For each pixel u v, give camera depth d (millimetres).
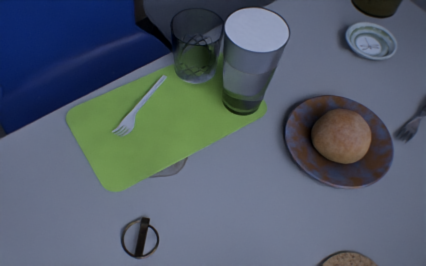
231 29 534
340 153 584
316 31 777
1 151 592
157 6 1185
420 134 660
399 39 782
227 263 526
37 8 912
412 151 641
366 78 719
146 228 534
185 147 614
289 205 577
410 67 742
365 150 590
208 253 532
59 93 1009
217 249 536
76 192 566
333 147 584
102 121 629
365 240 555
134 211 556
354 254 537
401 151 640
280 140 636
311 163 606
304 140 629
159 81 673
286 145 631
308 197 586
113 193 569
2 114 936
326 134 589
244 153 619
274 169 607
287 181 597
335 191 594
